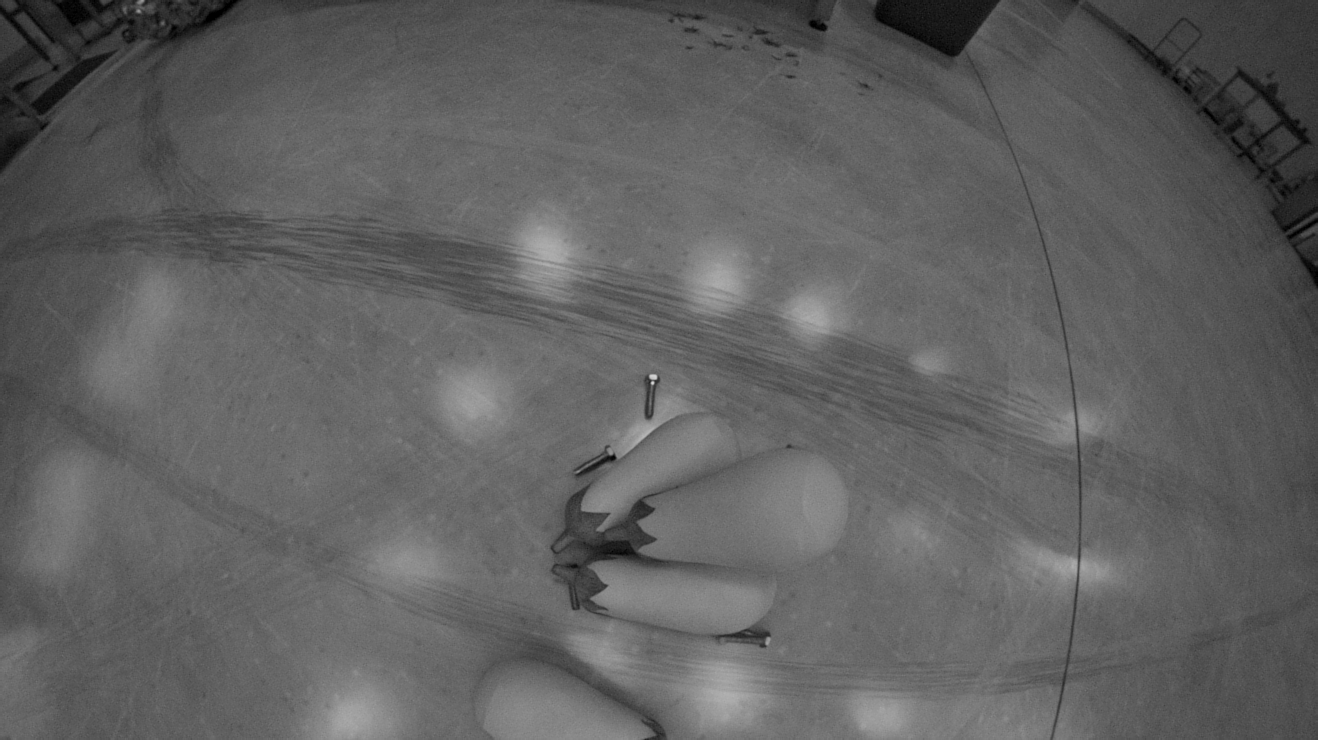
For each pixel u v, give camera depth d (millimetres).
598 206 515
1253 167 2937
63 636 242
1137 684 325
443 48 663
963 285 525
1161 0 2750
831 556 385
